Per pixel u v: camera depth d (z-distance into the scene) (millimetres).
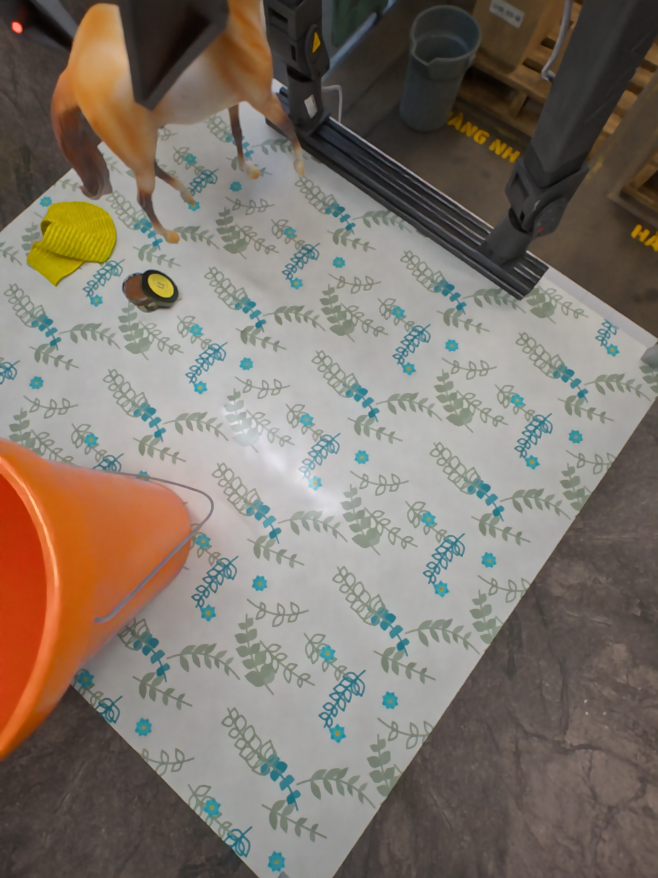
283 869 390
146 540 311
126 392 489
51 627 180
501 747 327
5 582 352
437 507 462
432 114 1348
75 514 213
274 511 460
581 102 265
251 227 537
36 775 327
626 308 1284
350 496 464
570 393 490
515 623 420
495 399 488
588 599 358
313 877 389
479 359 499
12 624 334
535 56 1324
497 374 495
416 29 1225
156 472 469
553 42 1344
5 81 436
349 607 439
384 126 1427
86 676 425
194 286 519
